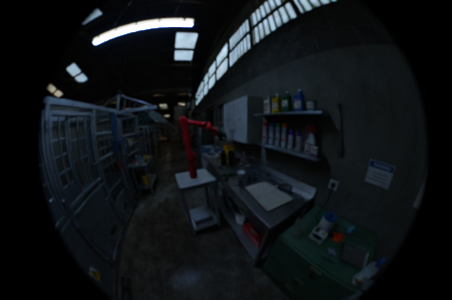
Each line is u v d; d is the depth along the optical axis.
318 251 0.350
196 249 1.022
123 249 0.569
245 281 0.603
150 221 1.313
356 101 0.425
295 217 1.019
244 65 1.634
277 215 0.678
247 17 1.286
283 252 0.499
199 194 2.342
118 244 0.551
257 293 0.430
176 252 0.905
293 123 1.025
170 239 1.091
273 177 1.282
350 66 0.364
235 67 1.917
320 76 0.644
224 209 1.648
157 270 0.544
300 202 0.777
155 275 0.463
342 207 0.549
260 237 0.978
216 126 3.285
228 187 1.210
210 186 2.155
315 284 0.181
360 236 0.258
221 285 0.550
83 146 0.792
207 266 0.791
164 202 1.901
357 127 0.460
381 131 0.275
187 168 3.818
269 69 1.167
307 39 0.583
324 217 0.458
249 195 0.953
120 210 1.005
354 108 0.455
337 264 0.191
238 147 2.165
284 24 0.700
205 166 2.312
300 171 0.992
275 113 0.985
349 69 0.384
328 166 0.716
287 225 1.117
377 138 0.312
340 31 0.254
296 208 0.716
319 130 0.775
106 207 0.689
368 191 0.358
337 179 0.632
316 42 0.523
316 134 0.807
